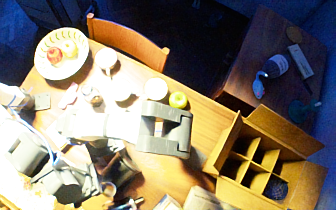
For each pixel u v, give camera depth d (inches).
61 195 14.74
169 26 70.28
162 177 30.63
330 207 21.34
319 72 35.82
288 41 36.75
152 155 31.29
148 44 32.22
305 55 36.40
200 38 70.05
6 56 63.62
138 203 29.47
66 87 32.68
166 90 31.64
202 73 67.05
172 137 16.19
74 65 33.28
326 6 45.67
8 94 21.84
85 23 63.99
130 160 30.17
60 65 33.10
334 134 27.47
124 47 36.06
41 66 30.67
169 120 15.85
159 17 70.90
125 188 29.85
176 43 68.89
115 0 71.53
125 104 32.77
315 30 48.24
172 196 30.07
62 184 14.50
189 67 67.18
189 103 33.56
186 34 70.00
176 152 15.65
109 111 32.33
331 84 33.42
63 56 33.51
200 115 33.24
